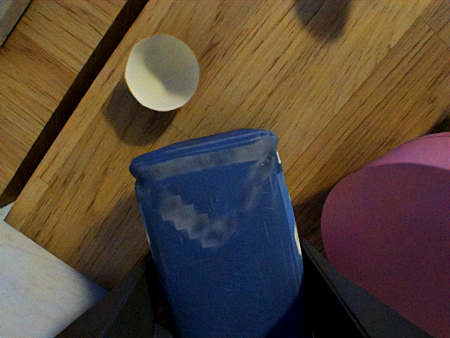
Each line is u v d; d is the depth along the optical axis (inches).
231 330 3.68
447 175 3.54
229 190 3.46
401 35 6.21
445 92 6.48
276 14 6.13
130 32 6.22
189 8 6.11
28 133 6.72
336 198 5.33
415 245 4.22
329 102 6.55
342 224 5.40
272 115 6.62
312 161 6.86
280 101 6.55
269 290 3.60
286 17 6.15
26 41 6.26
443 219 3.75
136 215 7.17
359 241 5.16
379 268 4.95
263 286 3.58
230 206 3.45
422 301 4.39
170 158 3.48
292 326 3.72
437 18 6.12
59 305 6.39
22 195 7.07
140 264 4.14
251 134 3.51
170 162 3.45
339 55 6.32
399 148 5.06
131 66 5.67
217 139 3.61
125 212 7.16
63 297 6.63
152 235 3.60
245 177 3.47
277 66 6.38
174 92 6.35
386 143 6.75
